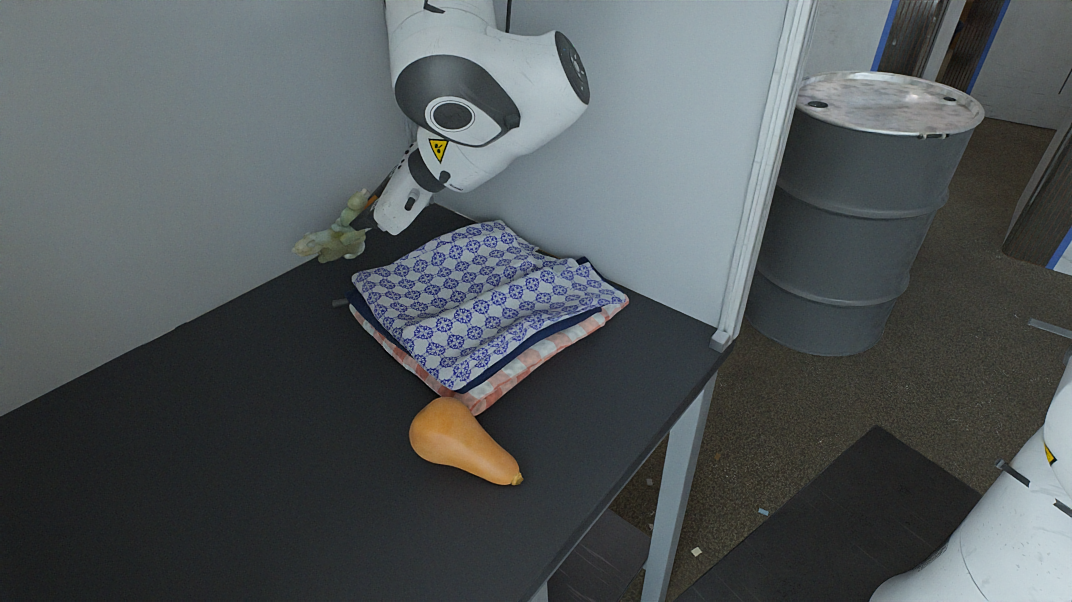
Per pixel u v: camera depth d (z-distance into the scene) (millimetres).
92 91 604
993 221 2384
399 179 611
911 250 1580
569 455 590
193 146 700
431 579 493
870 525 534
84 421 644
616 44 628
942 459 1481
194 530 535
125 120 636
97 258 667
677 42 582
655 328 741
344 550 516
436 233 941
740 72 555
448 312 681
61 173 610
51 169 602
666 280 753
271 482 574
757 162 569
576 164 755
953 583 375
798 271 1671
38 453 610
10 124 564
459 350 650
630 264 782
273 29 719
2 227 589
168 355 726
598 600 1007
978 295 2004
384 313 694
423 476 575
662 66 606
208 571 504
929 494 558
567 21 654
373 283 739
